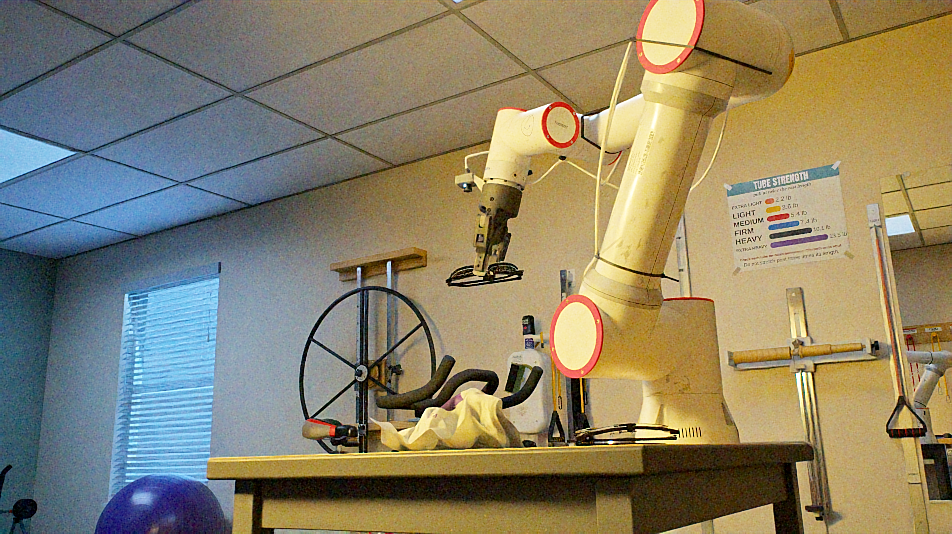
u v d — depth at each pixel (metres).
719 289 3.429
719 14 0.958
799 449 1.241
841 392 3.090
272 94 3.667
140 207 5.223
